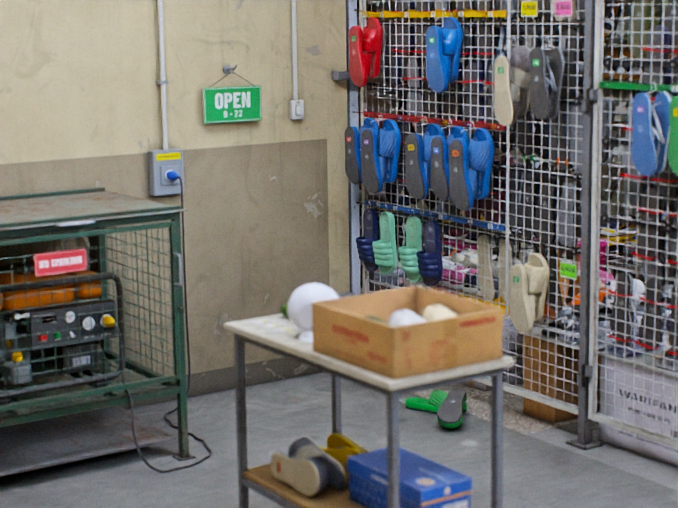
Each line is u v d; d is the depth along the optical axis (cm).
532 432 580.8
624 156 529.5
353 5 662.9
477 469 535.9
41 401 514.0
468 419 600.2
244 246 646.4
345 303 418.4
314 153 661.1
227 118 626.4
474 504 498.6
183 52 614.9
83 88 590.8
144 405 628.5
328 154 665.7
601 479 522.8
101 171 600.7
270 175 649.0
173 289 538.7
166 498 509.7
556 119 562.9
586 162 541.9
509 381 649.9
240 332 444.7
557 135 563.4
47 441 552.6
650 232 522.7
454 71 598.5
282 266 659.8
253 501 505.1
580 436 562.4
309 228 665.5
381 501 417.3
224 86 628.8
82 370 558.4
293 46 644.8
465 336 392.9
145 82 606.6
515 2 589.5
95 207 546.0
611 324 545.4
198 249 632.9
